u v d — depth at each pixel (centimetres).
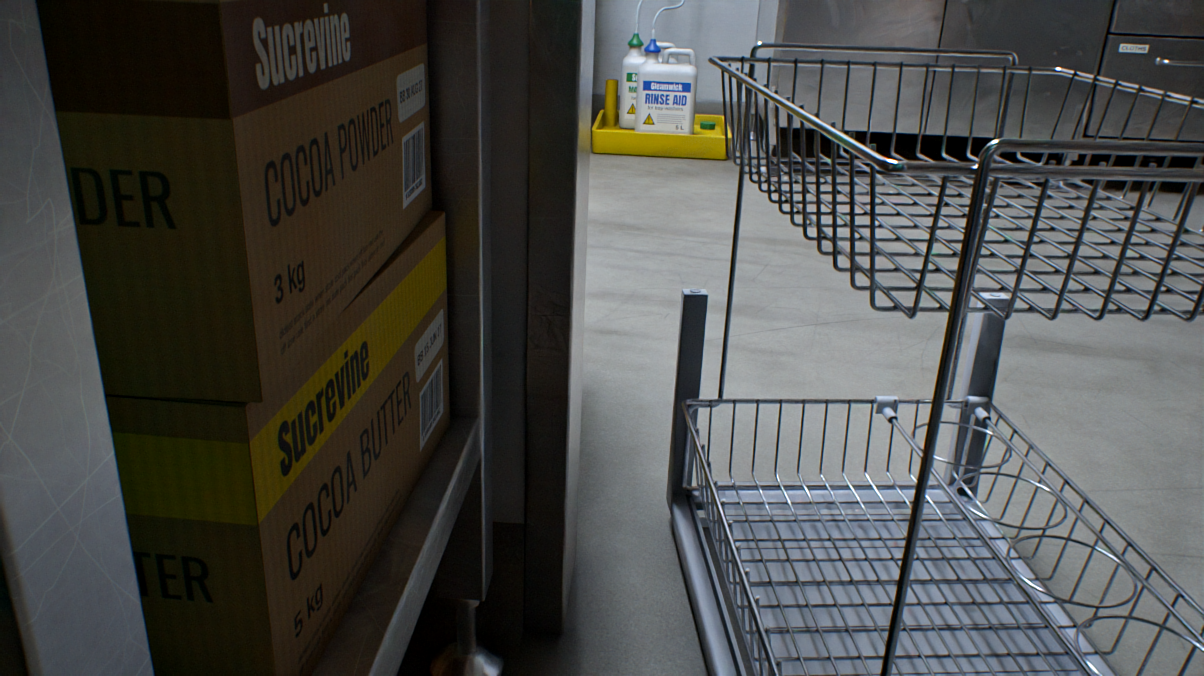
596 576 96.3
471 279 67.2
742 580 70.7
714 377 143.0
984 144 334.7
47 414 19.1
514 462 81.6
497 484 82.6
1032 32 256.7
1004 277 195.1
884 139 336.3
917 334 163.0
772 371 145.9
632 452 120.5
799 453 101.2
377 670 46.4
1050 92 262.1
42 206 18.6
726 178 272.0
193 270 34.3
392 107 52.0
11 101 17.5
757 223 227.1
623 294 176.1
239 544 38.7
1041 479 88.7
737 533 104.4
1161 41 255.3
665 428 126.9
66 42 31.5
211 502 38.1
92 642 21.2
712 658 80.5
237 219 33.5
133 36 31.3
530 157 71.2
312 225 40.3
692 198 247.9
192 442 37.1
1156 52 256.5
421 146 59.8
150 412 36.8
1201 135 263.7
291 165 37.7
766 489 103.5
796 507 104.0
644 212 232.6
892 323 167.5
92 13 31.1
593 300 172.4
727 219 229.5
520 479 82.2
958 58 260.4
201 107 32.1
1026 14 255.1
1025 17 255.4
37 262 18.5
